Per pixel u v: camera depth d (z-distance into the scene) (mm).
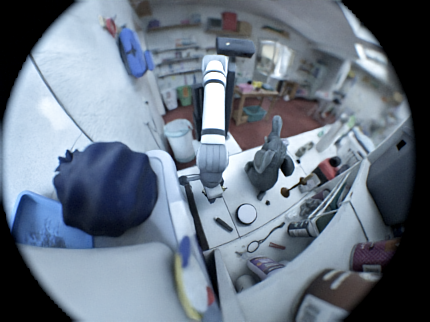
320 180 398
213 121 232
